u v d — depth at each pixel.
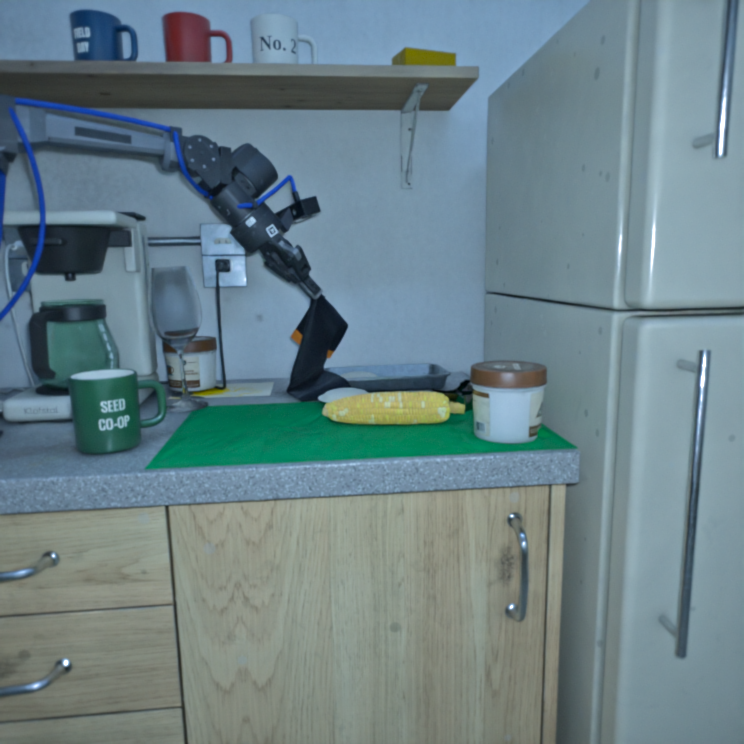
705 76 0.605
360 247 1.262
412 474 0.718
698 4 0.592
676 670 0.722
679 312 0.713
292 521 0.755
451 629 0.803
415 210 1.261
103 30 1.007
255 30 1.038
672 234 0.629
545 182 0.893
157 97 1.099
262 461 0.717
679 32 0.595
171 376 1.114
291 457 0.730
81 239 0.903
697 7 0.592
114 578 0.744
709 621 0.715
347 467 0.708
